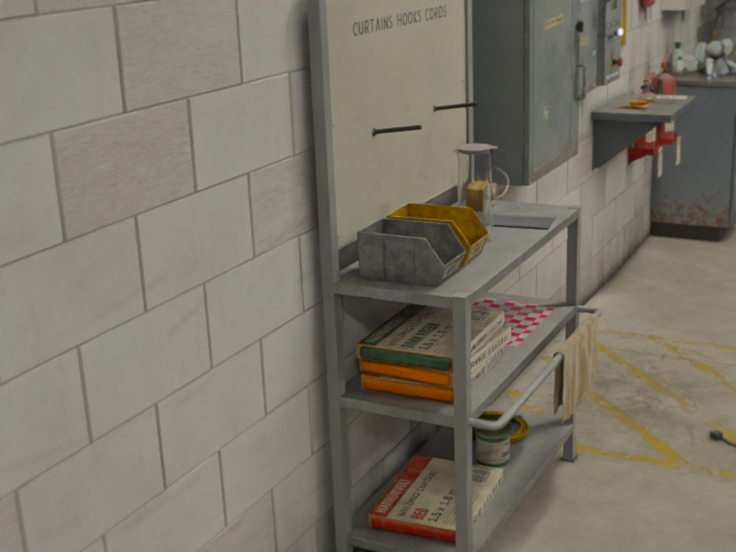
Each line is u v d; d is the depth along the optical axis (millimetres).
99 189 2048
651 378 4316
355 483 3167
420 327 2988
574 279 3483
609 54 4570
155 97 2164
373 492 3285
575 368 3237
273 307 2654
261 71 2494
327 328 2847
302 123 2680
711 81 5827
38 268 1927
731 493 3429
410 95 3107
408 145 3132
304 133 2694
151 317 2233
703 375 4324
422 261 2723
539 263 4482
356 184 2873
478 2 3533
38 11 1859
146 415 2252
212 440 2481
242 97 2436
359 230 2917
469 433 2759
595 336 3403
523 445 3502
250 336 2575
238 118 2431
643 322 4919
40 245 1925
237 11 2386
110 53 2033
